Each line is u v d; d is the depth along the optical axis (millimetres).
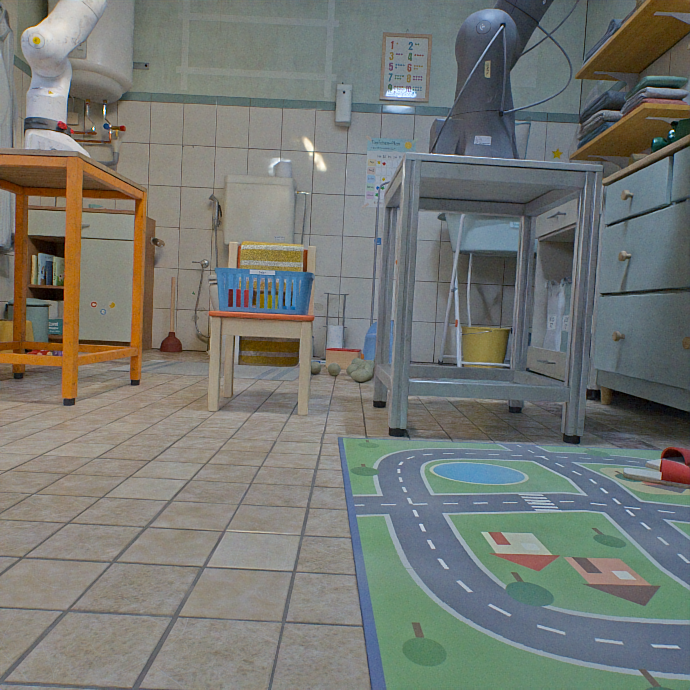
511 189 1575
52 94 1689
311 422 1481
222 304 1563
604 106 2527
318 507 847
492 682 452
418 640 505
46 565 620
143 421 1388
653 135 2411
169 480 938
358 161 3450
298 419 1513
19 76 3040
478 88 1459
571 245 2847
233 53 3419
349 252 3481
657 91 2176
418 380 1366
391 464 1091
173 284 3381
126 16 3128
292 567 647
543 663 481
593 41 3281
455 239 3111
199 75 3427
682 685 461
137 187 1877
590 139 2672
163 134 3448
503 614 557
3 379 1953
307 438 1295
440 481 995
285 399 1833
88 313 3165
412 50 3407
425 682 448
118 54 3092
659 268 1685
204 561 650
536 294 2862
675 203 1655
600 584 632
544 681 457
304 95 3431
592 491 982
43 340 2998
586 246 1354
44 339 3005
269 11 3405
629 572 667
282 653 484
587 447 1329
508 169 1337
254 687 439
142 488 891
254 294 1794
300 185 3460
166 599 562
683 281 1560
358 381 2356
